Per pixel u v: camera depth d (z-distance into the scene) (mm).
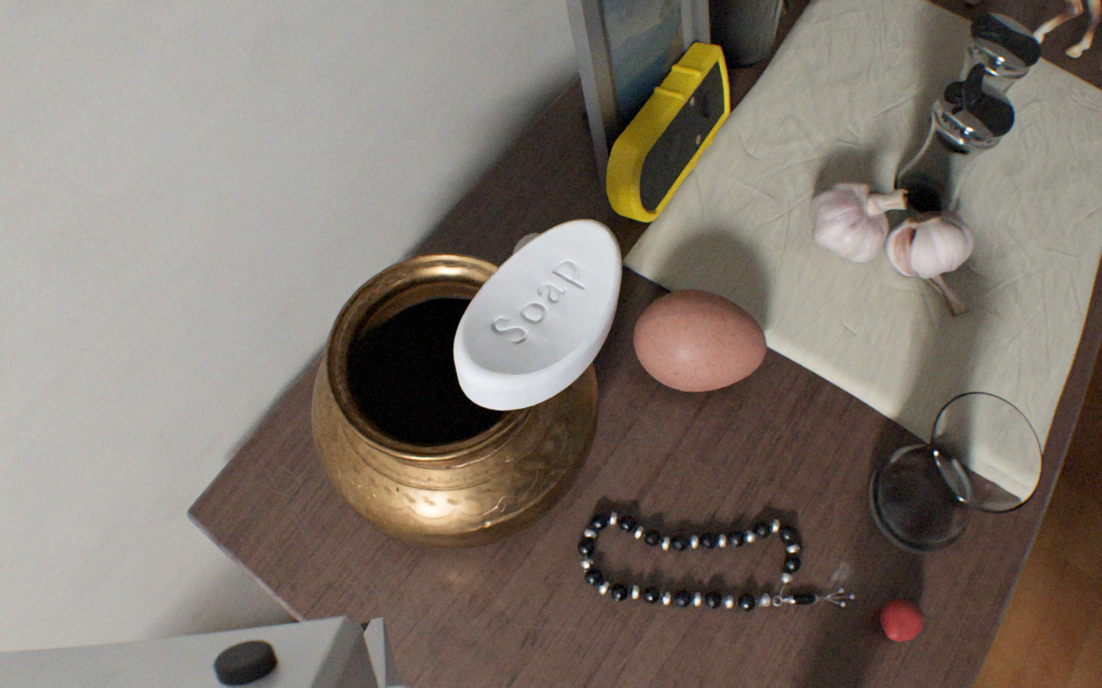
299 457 452
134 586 473
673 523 416
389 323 429
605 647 389
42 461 349
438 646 396
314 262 465
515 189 529
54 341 320
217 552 546
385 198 493
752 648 381
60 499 373
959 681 360
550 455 347
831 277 474
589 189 524
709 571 402
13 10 224
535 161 539
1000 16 446
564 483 353
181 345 399
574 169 533
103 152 292
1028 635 1086
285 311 466
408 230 539
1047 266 464
